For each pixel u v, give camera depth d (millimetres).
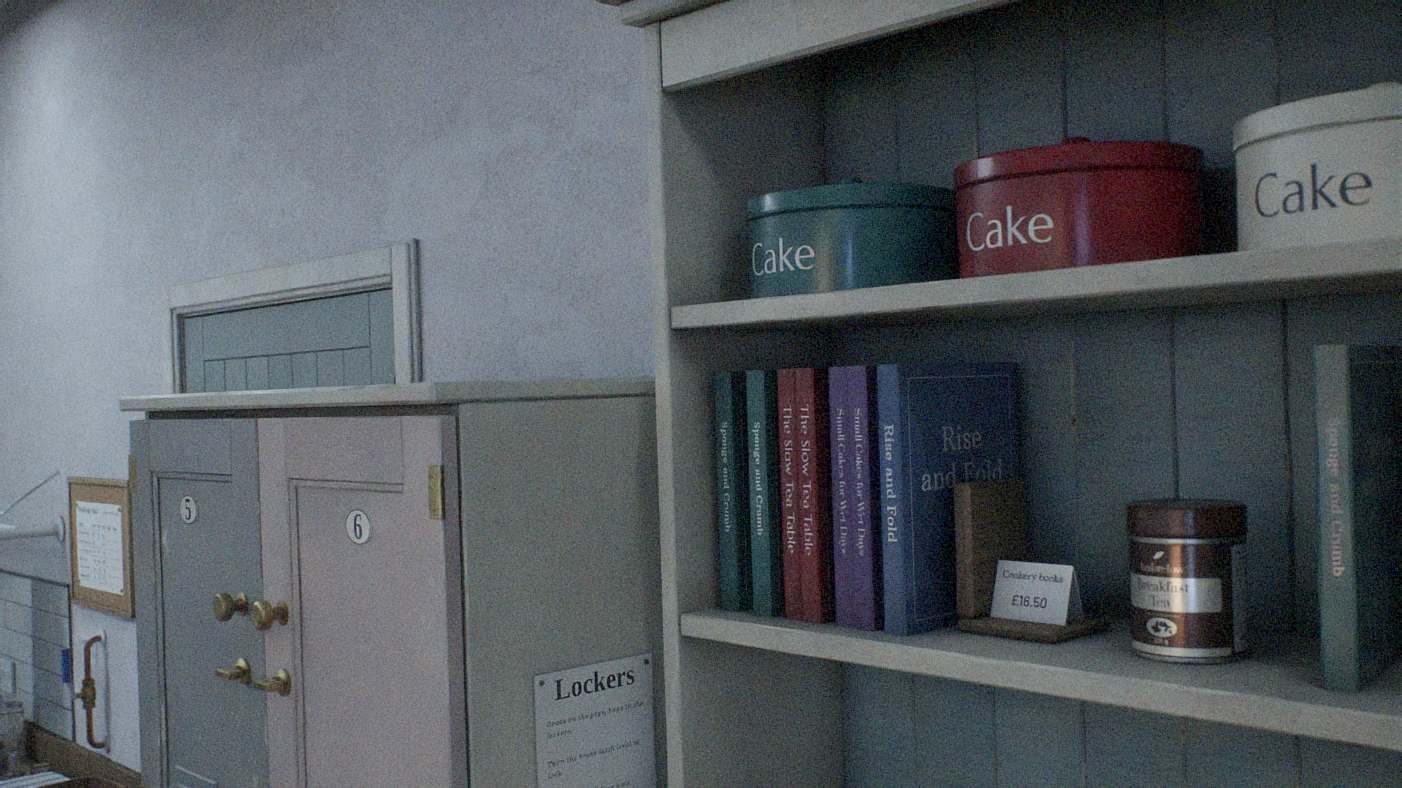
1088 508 1294
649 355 1883
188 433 1679
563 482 1364
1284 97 1150
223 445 1608
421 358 2306
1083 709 1305
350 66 2452
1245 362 1180
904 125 1440
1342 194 916
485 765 1296
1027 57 1330
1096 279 1021
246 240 2771
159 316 3099
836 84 1506
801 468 1291
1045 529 1328
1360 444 963
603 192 1946
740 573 1369
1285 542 1159
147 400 1749
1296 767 1158
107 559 3328
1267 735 1174
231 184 2814
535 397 1344
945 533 1243
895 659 1169
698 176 1395
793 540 1306
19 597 3834
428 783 1301
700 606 1386
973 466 1273
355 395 1366
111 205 3291
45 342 3653
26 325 3761
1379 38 1094
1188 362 1218
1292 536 1157
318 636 1468
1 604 3951
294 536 1494
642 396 1440
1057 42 1305
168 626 1759
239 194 2788
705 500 1393
